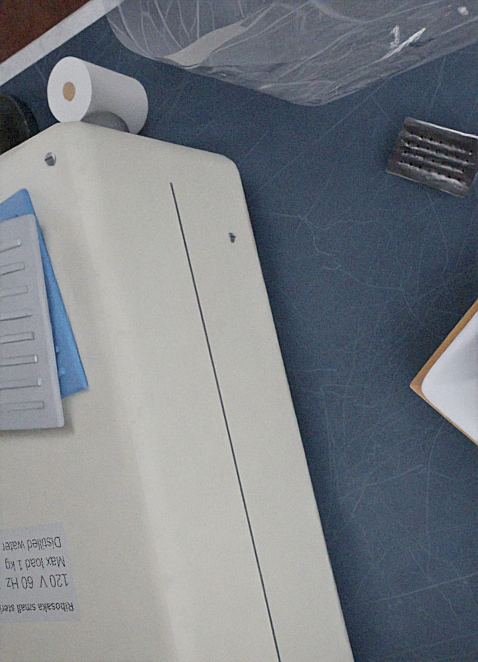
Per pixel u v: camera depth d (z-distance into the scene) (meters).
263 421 0.412
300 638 0.396
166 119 0.507
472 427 0.356
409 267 0.416
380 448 0.438
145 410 0.332
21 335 0.345
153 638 0.330
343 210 0.436
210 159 0.428
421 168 0.395
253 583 0.372
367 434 0.442
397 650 0.446
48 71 0.568
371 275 0.430
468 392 0.370
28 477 0.371
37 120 0.581
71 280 0.339
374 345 0.433
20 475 0.374
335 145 0.435
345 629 0.441
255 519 0.385
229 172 0.441
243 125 0.471
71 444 0.350
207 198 0.414
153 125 0.514
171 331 0.359
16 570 0.382
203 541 0.345
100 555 0.346
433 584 0.428
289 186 0.456
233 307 0.412
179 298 0.370
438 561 0.425
